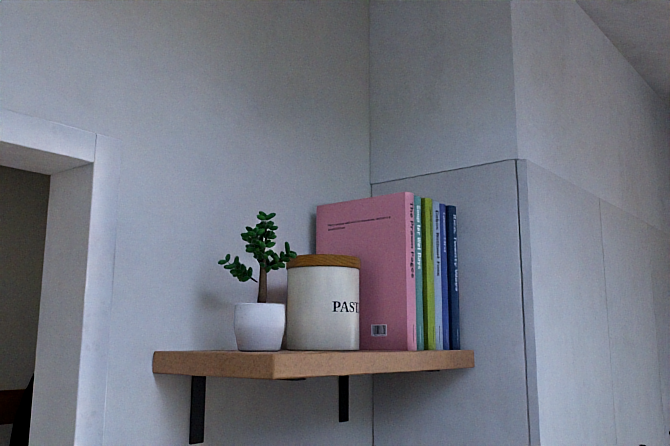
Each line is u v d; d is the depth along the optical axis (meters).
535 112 1.239
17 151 0.810
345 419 1.194
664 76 1.947
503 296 1.131
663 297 1.803
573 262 1.271
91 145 0.858
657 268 1.786
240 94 1.085
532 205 1.140
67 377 0.826
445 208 1.149
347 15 1.352
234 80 1.077
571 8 1.487
